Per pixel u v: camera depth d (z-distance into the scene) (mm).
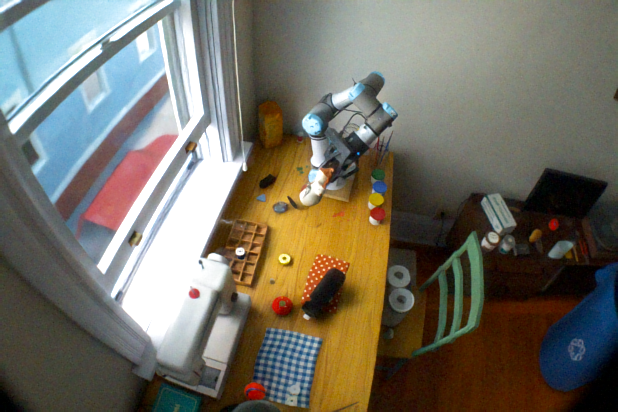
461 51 1305
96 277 713
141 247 1108
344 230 1360
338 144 1025
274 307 1078
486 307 1767
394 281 1279
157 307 972
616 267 1055
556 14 1038
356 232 1353
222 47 1135
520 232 1548
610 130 1257
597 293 1128
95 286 620
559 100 1283
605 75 1097
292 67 1567
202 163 1479
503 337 1592
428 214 2002
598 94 1173
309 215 1413
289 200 1437
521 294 1651
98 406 603
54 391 450
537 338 1535
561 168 1520
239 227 1350
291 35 1460
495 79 1337
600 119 1247
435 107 1520
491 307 1762
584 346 1043
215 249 1273
